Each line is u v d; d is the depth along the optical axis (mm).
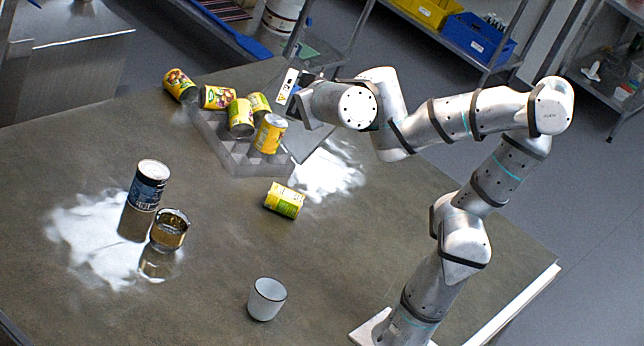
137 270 2353
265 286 2405
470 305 2794
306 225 2806
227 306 2378
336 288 2614
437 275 2306
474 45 6122
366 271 2734
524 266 3099
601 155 6300
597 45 7224
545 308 4458
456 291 2339
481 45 6097
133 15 5284
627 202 5846
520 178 2243
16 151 2544
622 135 6787
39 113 2944
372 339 2467
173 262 2434
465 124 2165
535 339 4214
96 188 2556
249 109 2970
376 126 2230
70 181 2535
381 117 2201
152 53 5004
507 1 6498
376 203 3060
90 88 3075
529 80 6547
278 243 2680
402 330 2405
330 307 2535
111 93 3184
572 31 6398
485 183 2263
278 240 2692
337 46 6013
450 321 2690
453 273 2279
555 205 5395
